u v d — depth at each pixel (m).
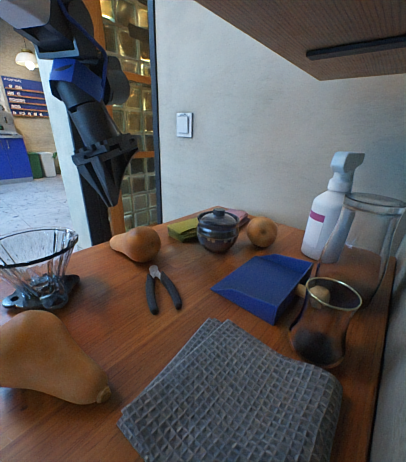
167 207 1.090
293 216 0.694
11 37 4.295
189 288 0.360
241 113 0.708
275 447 0.167
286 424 0.184
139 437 0.169
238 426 0.185
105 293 0.341
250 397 0.207
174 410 0.192
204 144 0.837
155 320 0.297
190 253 0.463
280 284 0.376
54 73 0.313
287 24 0.236
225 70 0.702
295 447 0.166
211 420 0.189
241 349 0.247
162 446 0.170
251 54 0.639
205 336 0.265
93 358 0.245
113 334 0.274
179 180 0.981
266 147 0.687
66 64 0.314
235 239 0.452
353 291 0.236
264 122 0.670
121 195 1.895
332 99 0.547
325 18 0.220
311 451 0.166
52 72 0.313
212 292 0.354
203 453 0.166
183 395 0.203
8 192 3.939
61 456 0.171
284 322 0.304
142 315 0.304
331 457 0.178
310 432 0.175
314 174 0.621
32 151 5.057
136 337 0.272
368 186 0.550
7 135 4.188
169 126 0.927
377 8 0.199
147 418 0.181
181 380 0.214
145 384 0.222
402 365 0.192
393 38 0.253
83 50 0.304
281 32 0.255
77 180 1.719
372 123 0.511
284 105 0.621
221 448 0.169
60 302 0.320
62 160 1.802
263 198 0.743
